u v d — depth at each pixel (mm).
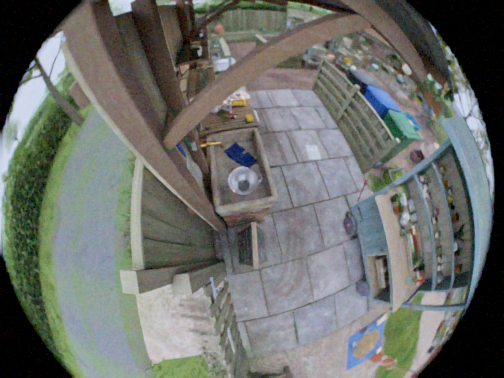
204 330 1476
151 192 621
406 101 3877
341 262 1775
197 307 1604
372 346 1017
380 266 1369
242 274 1768
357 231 1730
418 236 966
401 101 3709
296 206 2068
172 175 524
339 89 2228
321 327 1444
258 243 1404
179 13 618
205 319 1538
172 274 595
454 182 469
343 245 1861
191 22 1279
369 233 1502
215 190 1217
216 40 3714
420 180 914
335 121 2659
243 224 1990
